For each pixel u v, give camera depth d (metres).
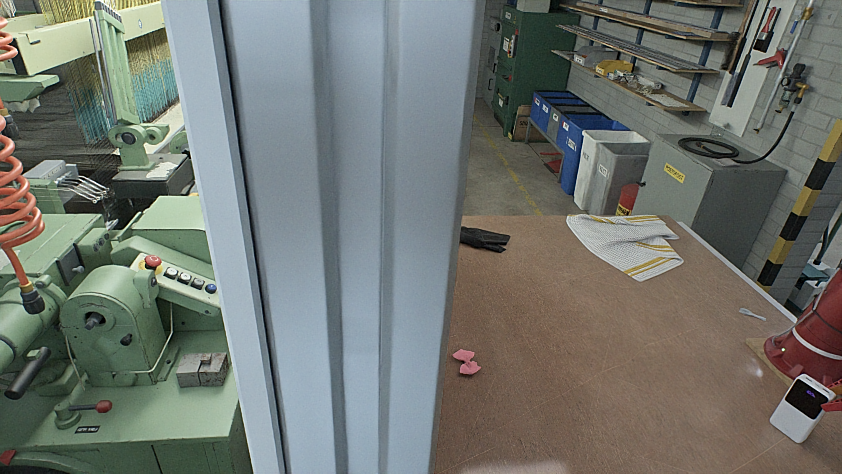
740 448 1.046
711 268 1.682
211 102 0.057
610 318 1.411
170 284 1.260
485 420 1.073
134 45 2.096
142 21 1.961
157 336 1.268
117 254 1.291
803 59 2.463
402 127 0.061
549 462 0.991
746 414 1.128
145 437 1.126
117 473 1.177
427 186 0.065
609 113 4.429
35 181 1.420
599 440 1.044
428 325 0.078
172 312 1.404
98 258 1.340
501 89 5.727
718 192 2.578
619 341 1.326
